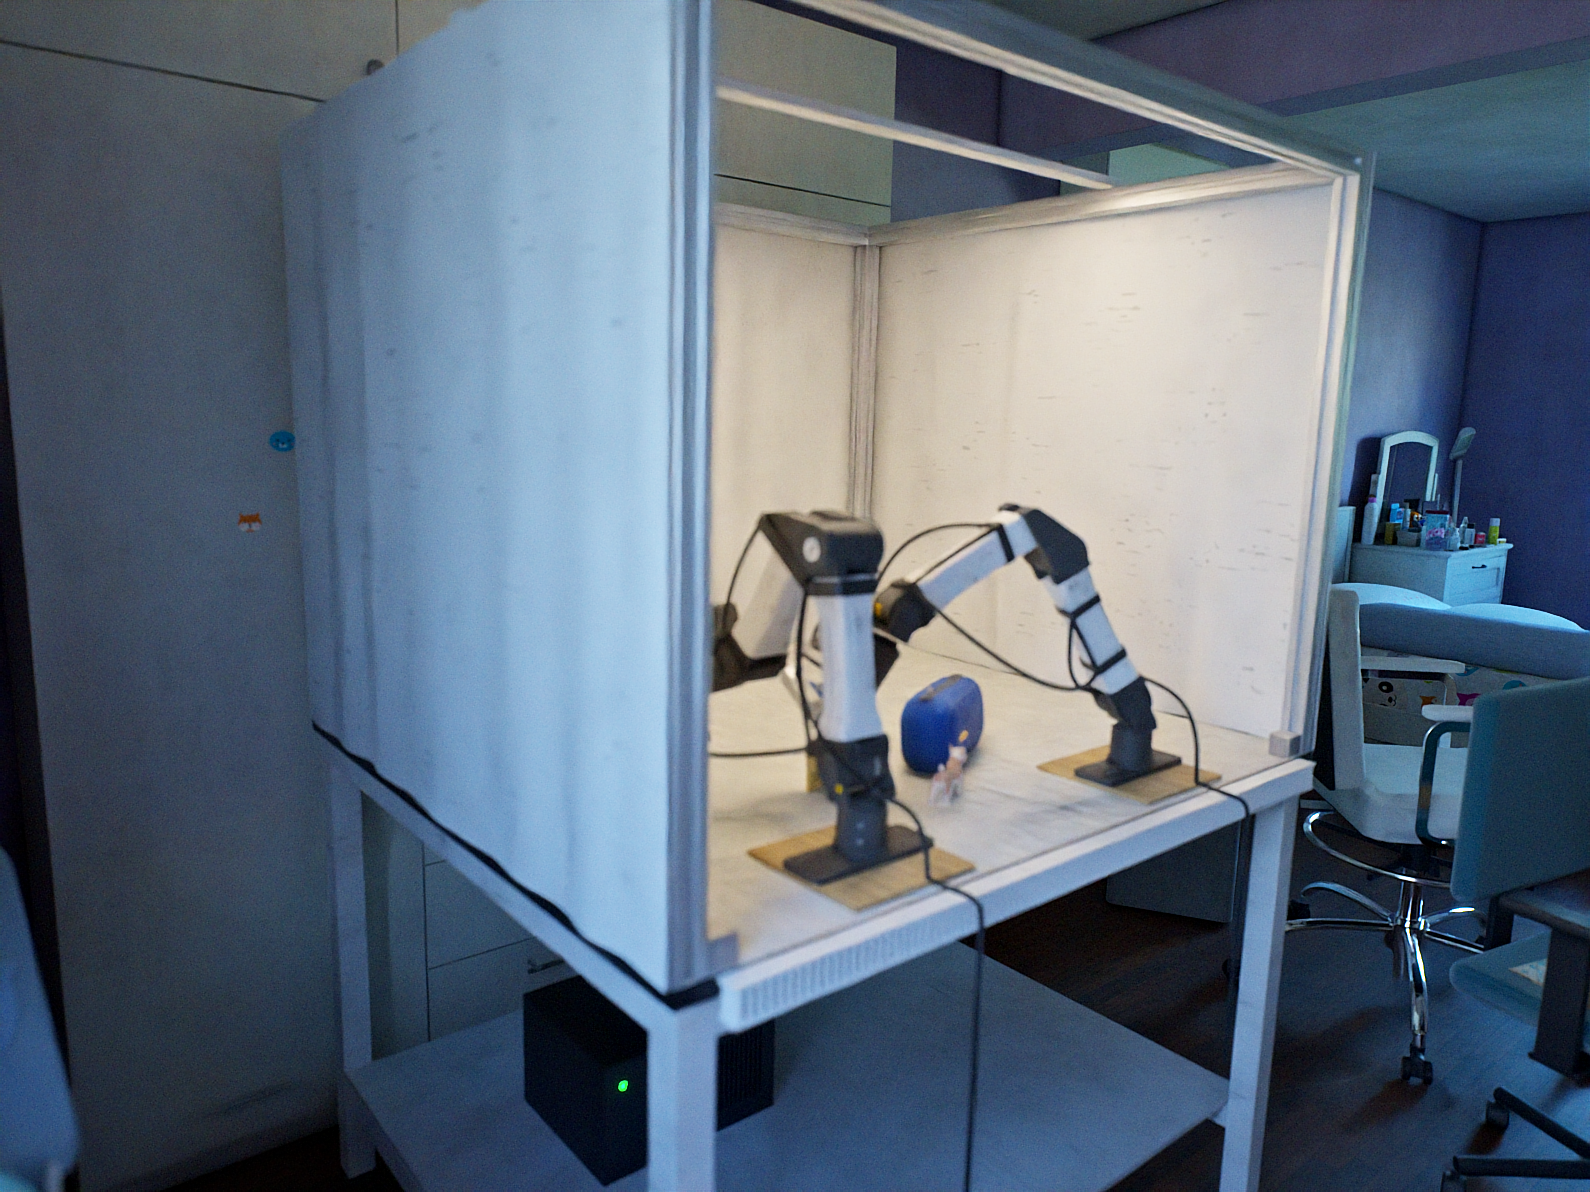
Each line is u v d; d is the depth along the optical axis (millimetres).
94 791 1788
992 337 2316
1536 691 2014
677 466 965
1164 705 2070
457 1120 1848
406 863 2142
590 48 1003
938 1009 2230
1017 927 3106
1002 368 2309
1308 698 1817
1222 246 1910
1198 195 1886
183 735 1860
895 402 2552
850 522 1325
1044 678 2285
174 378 1778
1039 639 2287
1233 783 1686
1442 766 2716
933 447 2472
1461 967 2015
